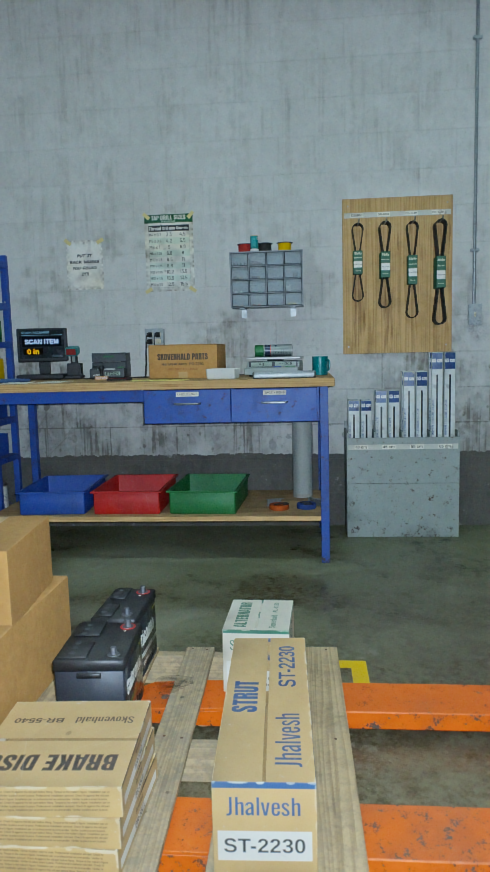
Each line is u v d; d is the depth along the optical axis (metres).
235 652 1.691
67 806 1.202
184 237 3.860
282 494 3.817
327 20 3.656
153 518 3.377
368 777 1.646
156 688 1.957
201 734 1.849
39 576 1.908
